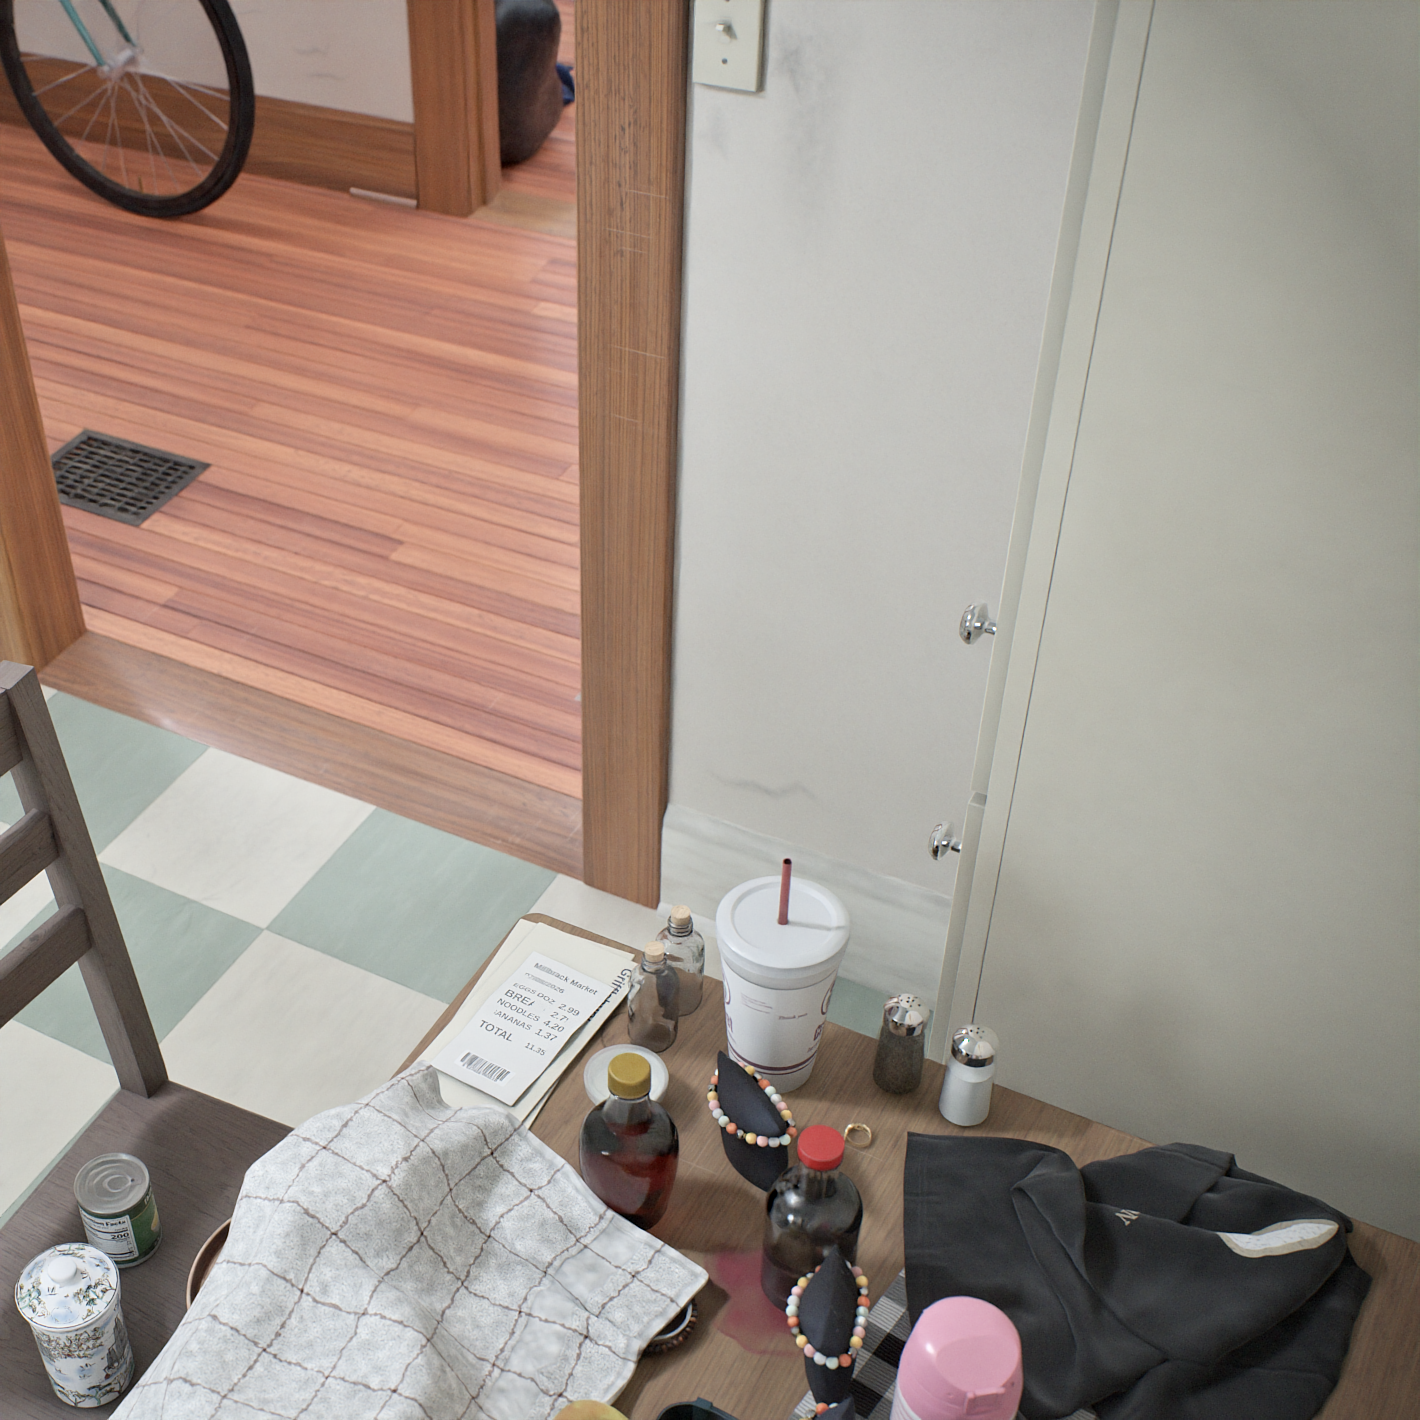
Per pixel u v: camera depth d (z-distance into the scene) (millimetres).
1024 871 1574
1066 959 1605
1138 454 1311
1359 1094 1526
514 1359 1396
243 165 4304
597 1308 1411
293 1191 1411
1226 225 1192
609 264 2193
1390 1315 1380
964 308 2017
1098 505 1348
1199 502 1307
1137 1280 1406
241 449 3772
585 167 2136
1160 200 1205
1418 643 1284
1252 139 1155
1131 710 1431
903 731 2385
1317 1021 1506
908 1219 1465
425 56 4203
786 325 2140
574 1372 1390
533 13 4348
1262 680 1360
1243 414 1256
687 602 2447
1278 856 1438
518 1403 1372
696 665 2501
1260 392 1242
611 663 2552
